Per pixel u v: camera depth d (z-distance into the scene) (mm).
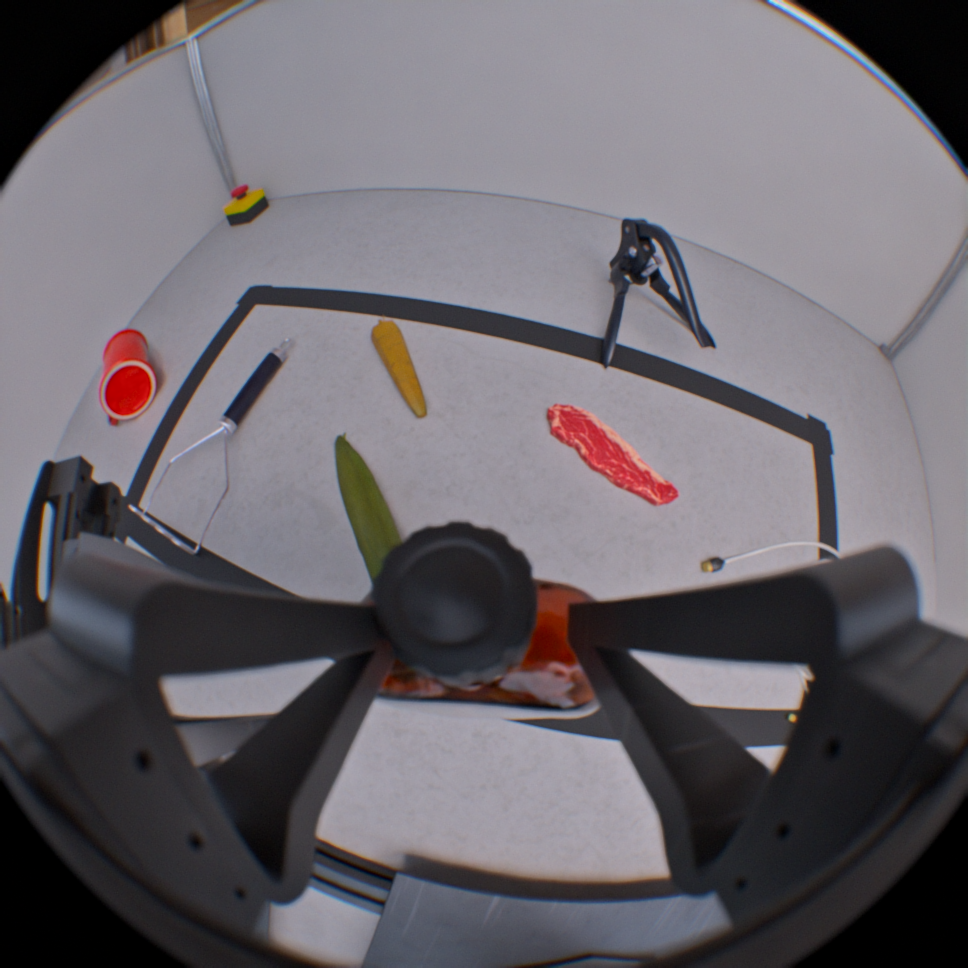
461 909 158
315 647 52
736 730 251
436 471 347
